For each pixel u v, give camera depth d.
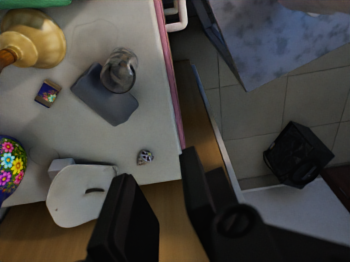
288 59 0.573
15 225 0.545
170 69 0.416
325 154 1.342
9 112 0.396
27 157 0.452
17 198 0.514
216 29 1.065
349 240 1.385
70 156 0.458
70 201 0.459
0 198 0.348
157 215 0.509
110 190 0.088
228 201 0.070
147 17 0.328
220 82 1.365
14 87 0.372
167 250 0.443
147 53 0.357
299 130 1.455
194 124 0.766
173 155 0.476
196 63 1.290
